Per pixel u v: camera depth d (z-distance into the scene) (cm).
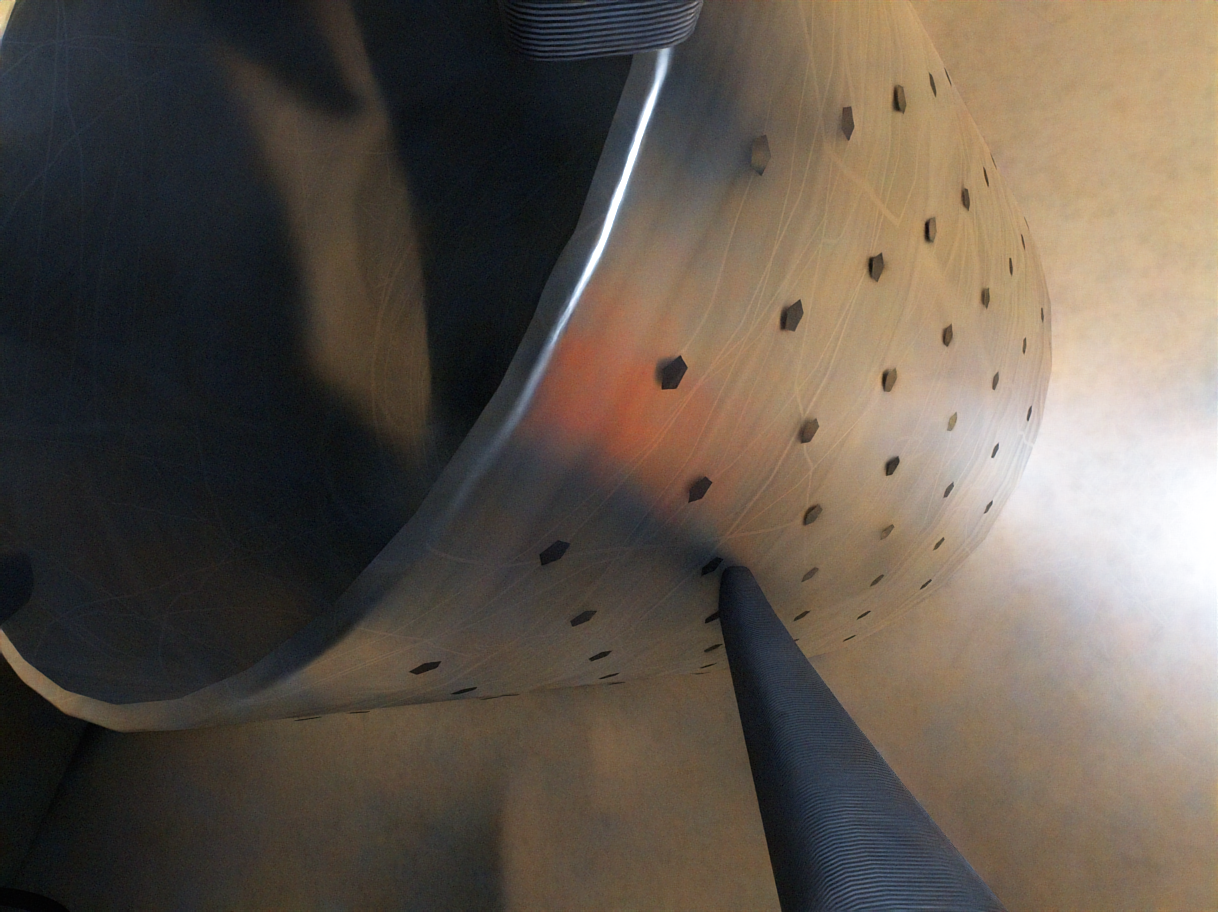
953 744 18.3
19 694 36.5
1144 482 16.9
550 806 24.1
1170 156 17.5
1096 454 17.5
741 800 20.9
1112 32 18.5
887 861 5.9
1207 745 15.7
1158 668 16.4
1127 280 17.6
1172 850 15.8
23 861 41.6
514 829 24.7
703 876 21.1
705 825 21.3
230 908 31.8
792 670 8.3
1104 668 16.9
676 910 21.4
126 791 37.2
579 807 23.5
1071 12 19.0
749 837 20.6
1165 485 16.7
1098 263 18.0
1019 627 17.9
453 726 26.7
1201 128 17.2
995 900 5.7
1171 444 16.8
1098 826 16.5
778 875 6.9
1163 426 16.9
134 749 37.3
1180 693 16.1
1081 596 17.3
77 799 39.6
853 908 5.5
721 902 20.8
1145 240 17.5
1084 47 18.8
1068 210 18.5
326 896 28.9
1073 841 16.7
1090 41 18.7
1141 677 16.5
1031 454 18.2
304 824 30.1
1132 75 18.1
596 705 23.7
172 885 34.2
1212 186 17.0
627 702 23.1
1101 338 17.8
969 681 18.3
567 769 23.9
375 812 28.1
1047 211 18.7
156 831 35.4
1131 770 16.4
